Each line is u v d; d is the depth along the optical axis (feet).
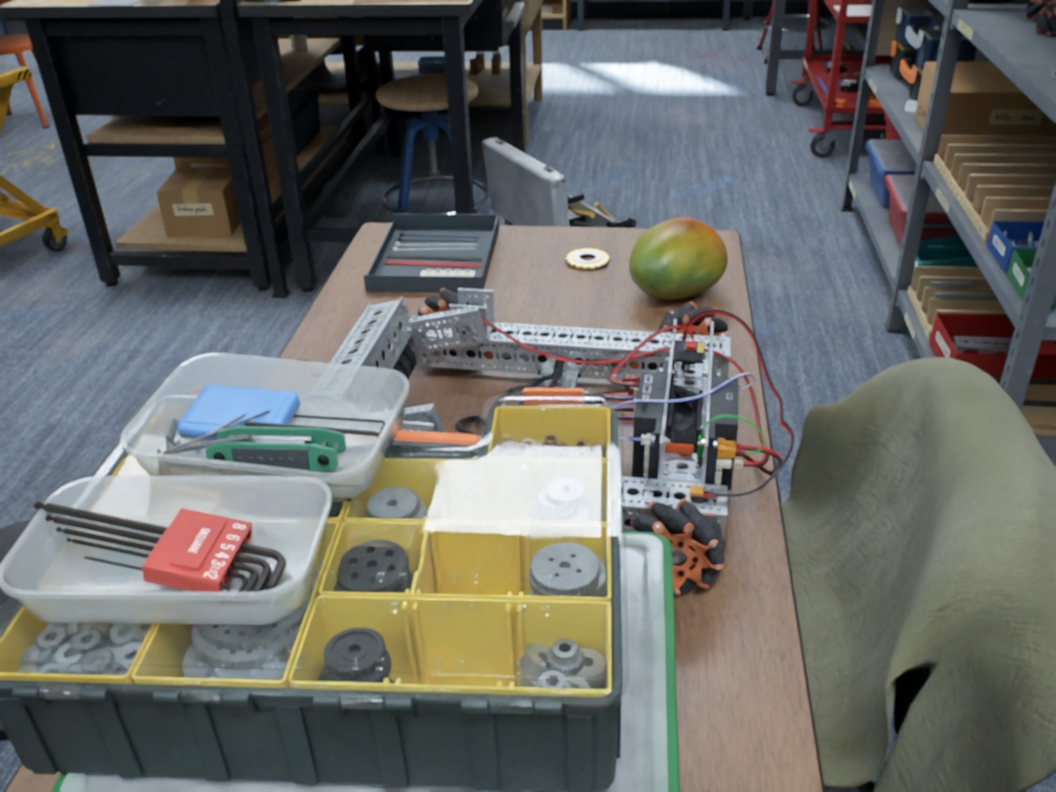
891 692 3.422
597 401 3.827
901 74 10.541
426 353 4.355
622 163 13.552
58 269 11.244
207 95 9.668
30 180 13.706
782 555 3.408
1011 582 3.201
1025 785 3.379
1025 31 7.214
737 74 17.023
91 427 8.533
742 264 5.320
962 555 3.297
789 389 8.697
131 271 11.140
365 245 5.677
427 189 12.964
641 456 3.518
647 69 17.461
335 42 13.028
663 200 12.403
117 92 9.763
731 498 3.674
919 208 8.787
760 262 10.839
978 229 7.264
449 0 8.692
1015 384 6.325
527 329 4.313
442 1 8.700
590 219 11.514
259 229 10.281
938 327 8.131
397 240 5.698
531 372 4.298
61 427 8.547
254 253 10.371
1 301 10.610
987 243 7.044
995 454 3.479
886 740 3.428
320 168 12.633
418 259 5.475
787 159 13.486
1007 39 7.041
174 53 9.478
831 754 3.754
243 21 10.307
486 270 5.259
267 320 10.066
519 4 12.318
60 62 9.633
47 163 14.274
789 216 11.865
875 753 3.562
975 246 7.110
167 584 2.140
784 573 3.334
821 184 12.689
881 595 4.050
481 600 2.160
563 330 4.296
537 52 15.643
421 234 5.759
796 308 9.935
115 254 10.630
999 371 7.733
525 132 14.219
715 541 3.104
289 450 2.462
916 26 10.233
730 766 2.711
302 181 10.917
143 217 11.262
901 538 3.992
